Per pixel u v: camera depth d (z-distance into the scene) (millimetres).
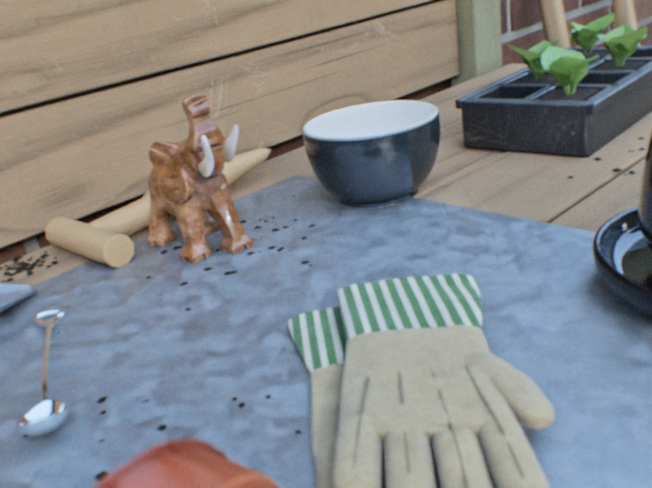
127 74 569
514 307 328
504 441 222
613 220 352
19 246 576
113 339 362
